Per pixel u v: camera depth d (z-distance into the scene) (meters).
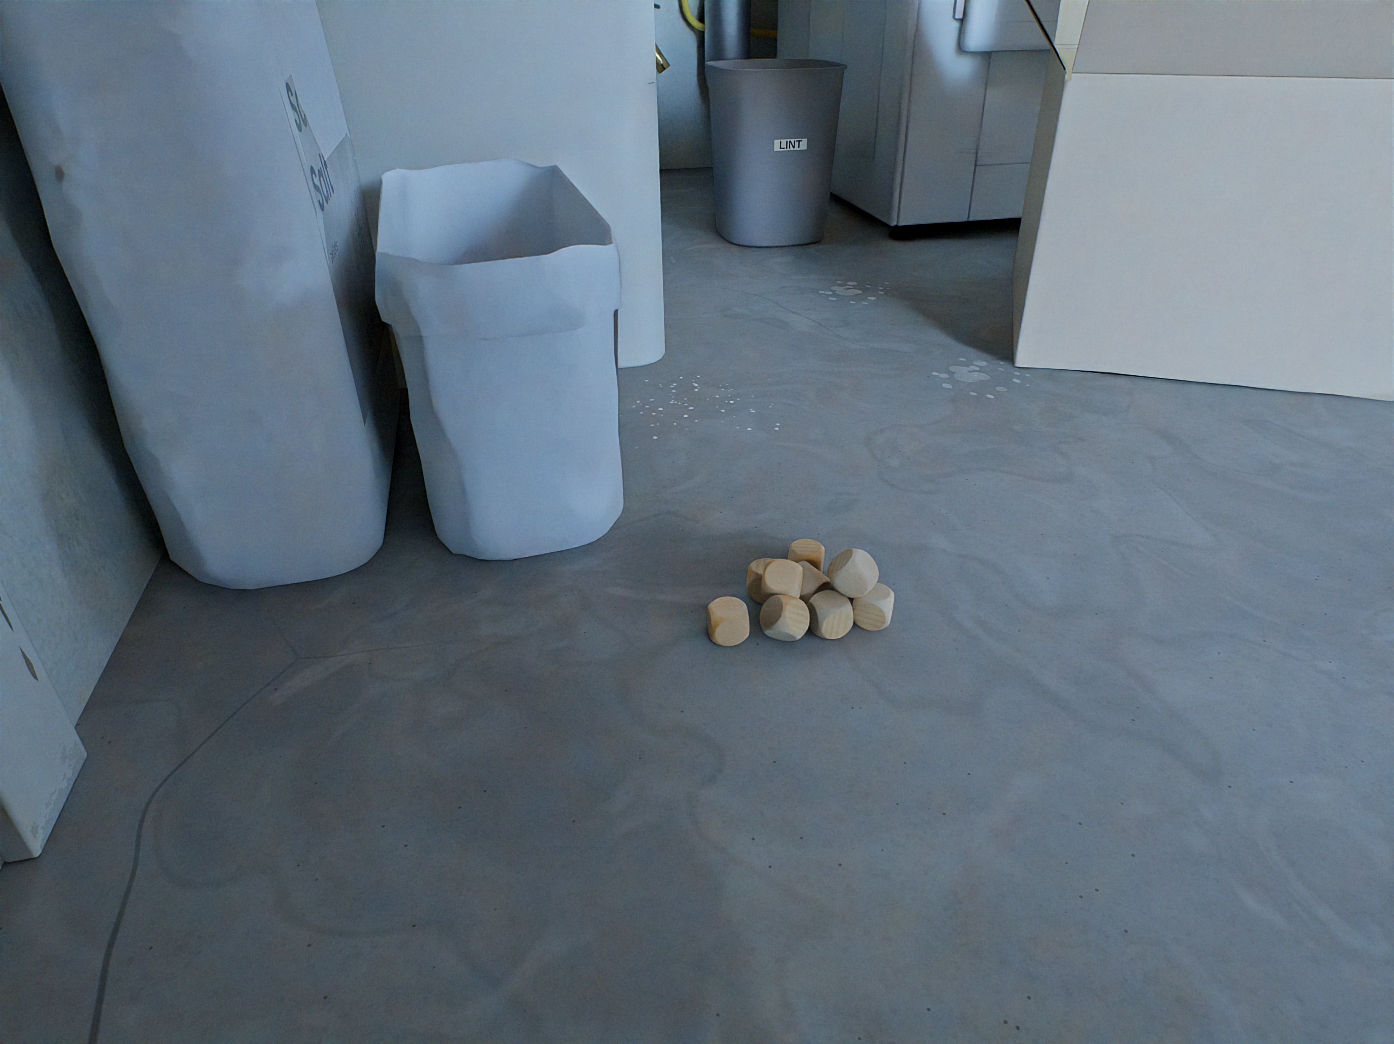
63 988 0.401
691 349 1.091
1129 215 0.924
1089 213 0.934
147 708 0.555
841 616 0.600
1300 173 0.866
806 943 0.418
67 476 0.573
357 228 0.741
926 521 0.742
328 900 0.438
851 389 0.983
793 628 0.590
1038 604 0.643
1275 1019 0.386
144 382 0.561
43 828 0.466
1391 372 0.930
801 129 1.411
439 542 0.718
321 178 0.608
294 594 0.658
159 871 0.453
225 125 0.506
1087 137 0.900
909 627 0.621
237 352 0.562
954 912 0.431
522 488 0.654
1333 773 0.505
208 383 0.568
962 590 0.658
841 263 1.420
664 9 1.971
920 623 0.625
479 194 0.858
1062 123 0.900
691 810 0.485
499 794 0.495
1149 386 0.986
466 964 0.409
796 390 0.981
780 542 0.716
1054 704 0.554
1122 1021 0.386
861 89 1.538
